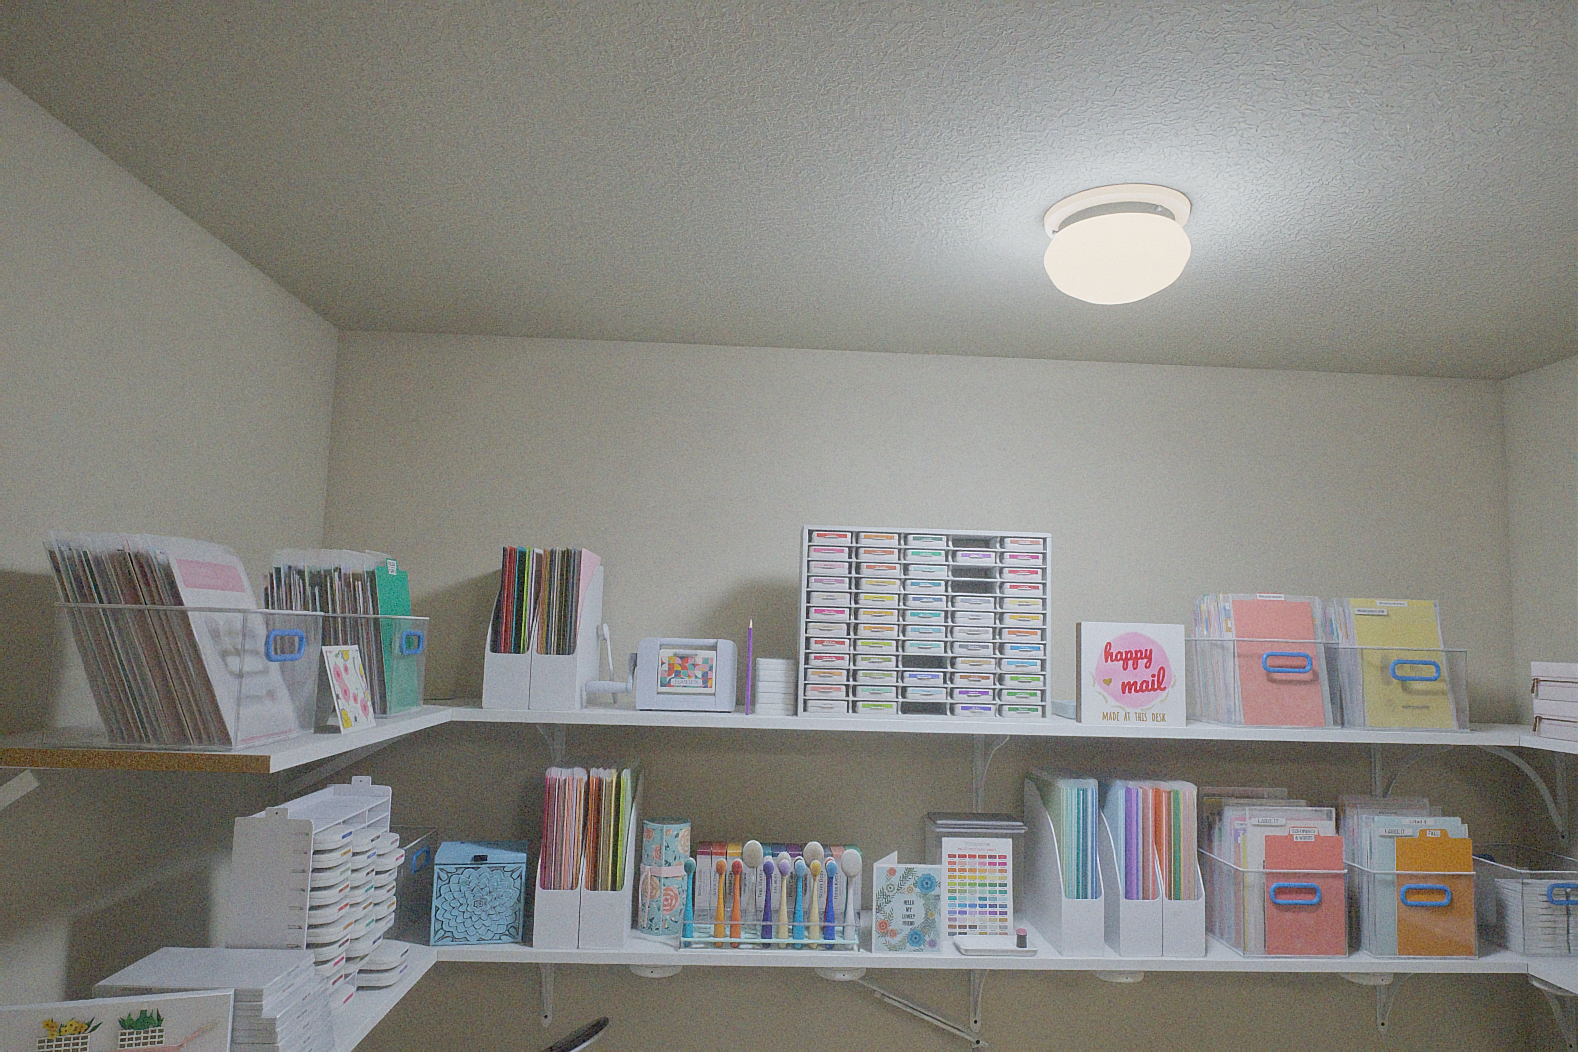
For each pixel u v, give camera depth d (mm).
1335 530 2050
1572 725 1641
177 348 1432
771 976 1906
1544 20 904
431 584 1948
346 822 1433
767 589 1979
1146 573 2021
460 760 1917
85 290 1229
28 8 953
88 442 1245
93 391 1251
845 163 1228
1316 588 2035
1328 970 1682
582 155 1227
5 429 1104
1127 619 2009
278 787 1789
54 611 1194
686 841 1767
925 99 1076
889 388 2033
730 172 1261
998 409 2040
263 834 1249
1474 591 2052
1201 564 2028
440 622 1941
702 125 1146
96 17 965
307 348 1851
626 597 1964
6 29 988
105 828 1303
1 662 1110
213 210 1421
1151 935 1685
